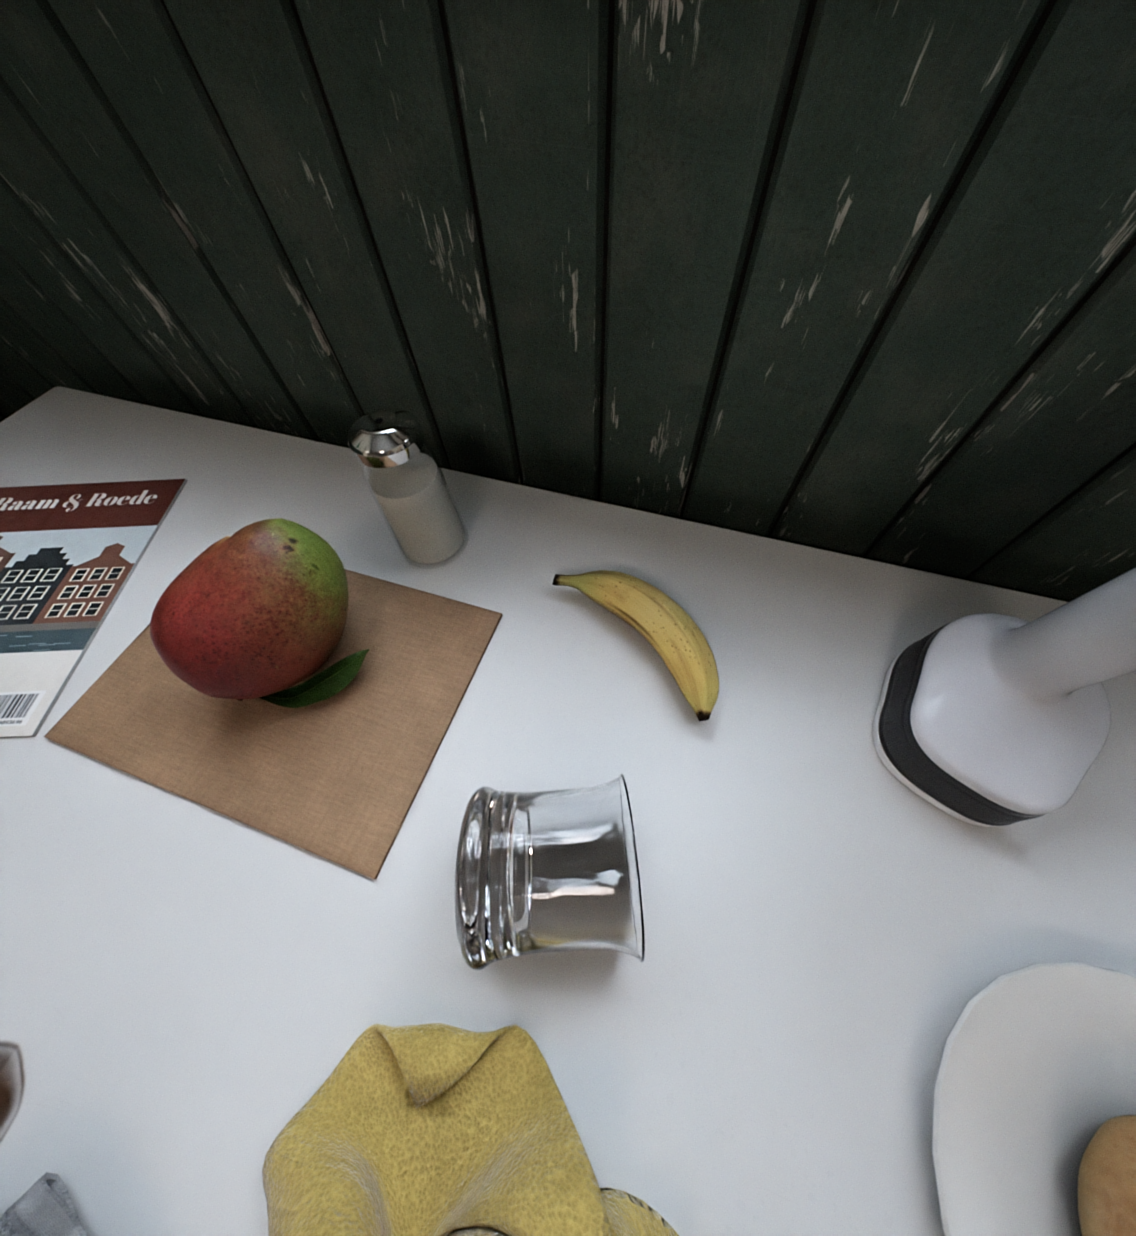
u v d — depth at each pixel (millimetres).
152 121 321
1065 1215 205
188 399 588
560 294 332
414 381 443
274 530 294
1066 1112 221
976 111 208
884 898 274
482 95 256
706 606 387
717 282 295
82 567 427
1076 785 260
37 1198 206
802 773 313
